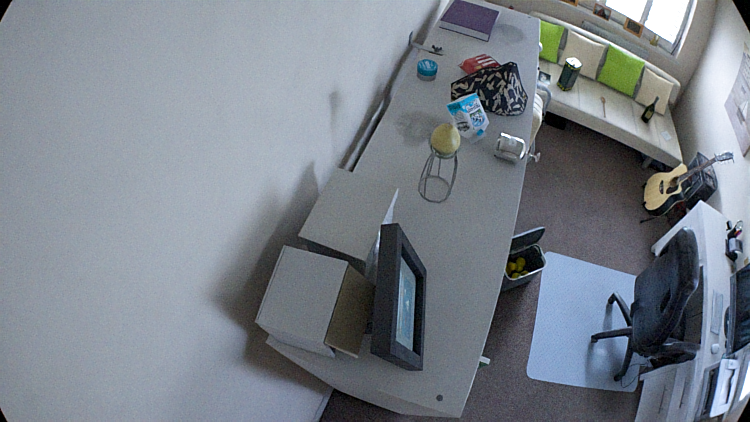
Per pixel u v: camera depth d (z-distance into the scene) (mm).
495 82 891
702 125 2299
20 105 142
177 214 379
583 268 2296
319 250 665
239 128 444
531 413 1827
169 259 385
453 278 724
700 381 1140
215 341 546
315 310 535
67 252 231
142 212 321
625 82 2632
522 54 1123
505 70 864
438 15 1413
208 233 452
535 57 1119
